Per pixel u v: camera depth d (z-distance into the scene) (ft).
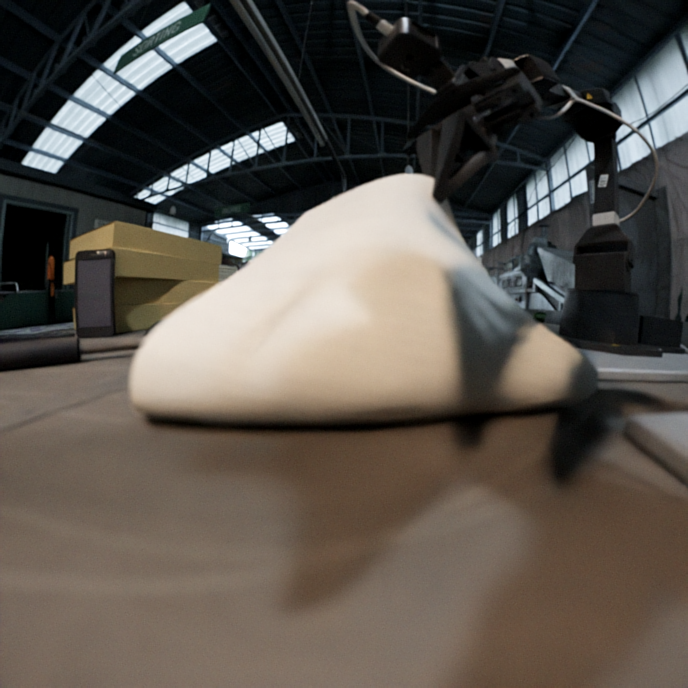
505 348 0.327
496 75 0.462
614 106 0.790
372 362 0.302
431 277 0.376
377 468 0.270
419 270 0.382
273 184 28.670
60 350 0.511
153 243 1.379
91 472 0.188
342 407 0.305
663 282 4.816
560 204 13.961
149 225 25.916
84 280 0.964
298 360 0.295
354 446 0.316
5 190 4.441
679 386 0.458
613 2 2.853
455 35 7.506
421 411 0.331
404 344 0.310
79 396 0.353
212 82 12.046
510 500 0.204
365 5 6.775
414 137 0.810
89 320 1.005
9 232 9.041
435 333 0.319
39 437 0.208
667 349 0.844
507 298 0.456
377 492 0.230
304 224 0.617
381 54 0.541
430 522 0.189
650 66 3.890
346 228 0.479
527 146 14.290
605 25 3.774
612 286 0.943
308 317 0.327
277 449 0.298
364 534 0.178
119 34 5.731
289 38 9.309
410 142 0.817
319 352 0.300
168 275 1.522
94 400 0.356
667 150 4.547
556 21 4.701
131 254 1.205
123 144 14.090
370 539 0.173
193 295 1.773
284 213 33.189
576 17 4.095
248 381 0.287
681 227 4.843
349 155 16.625
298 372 0.292
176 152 17.892
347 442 0.325
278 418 0.310
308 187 31.991
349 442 0.325
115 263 1.106
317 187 31.522
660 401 0.380
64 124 9.005
